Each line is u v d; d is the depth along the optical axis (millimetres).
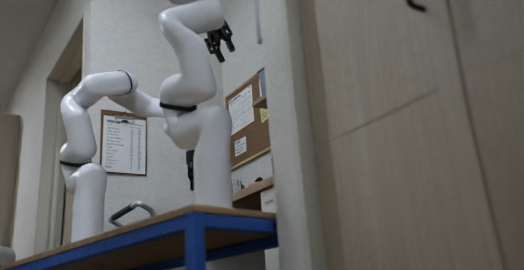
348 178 1073
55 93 3672
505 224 789
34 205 3540
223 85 3174
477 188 831
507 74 812
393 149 981
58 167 3519
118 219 2625
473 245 827
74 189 1886
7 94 5032
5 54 4342
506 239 785
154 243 1458
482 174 828
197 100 1453
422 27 958
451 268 855
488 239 808
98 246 1337
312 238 1104
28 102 4212
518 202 776
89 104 1949
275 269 1643
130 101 2026
